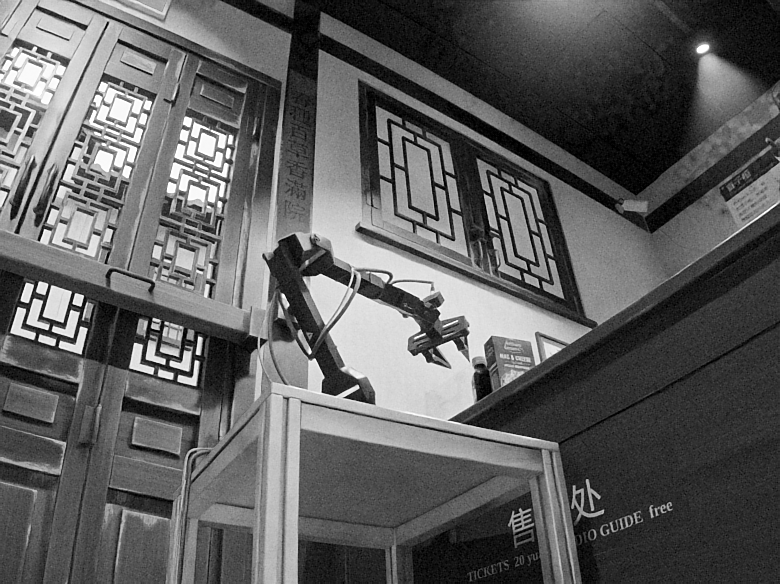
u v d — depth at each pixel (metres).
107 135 1.856
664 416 0.906
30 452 1.266
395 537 1.261
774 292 0.805
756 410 0.781
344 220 2.258
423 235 2.524
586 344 1.054
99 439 1.372
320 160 2.359
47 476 1.275
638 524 0.880
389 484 1.065
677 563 0.803
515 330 2.493
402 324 2.147
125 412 1.458
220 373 1.647
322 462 0.975
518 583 1.034
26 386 1.348
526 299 2.633
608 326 1.025
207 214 6.668
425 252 2.374
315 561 1.524
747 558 0.720
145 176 1.840
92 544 1.241
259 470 0.752
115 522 1.309
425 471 1.022
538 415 1.125
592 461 0.994
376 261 2.240
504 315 2.503
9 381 1.330
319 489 1.075
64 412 1.371
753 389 0.794
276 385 0.797
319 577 1.506
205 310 1.625
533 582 1.007
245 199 2.036
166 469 1.428
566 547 0.894
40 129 1.703
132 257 1.673
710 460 0.816
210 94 2.207
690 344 0.902
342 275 1.288
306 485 1.057
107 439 1.383
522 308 2.600
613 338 1.030
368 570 1.406
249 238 1.943
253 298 1.832
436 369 2.127
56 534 1.209
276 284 1.917
